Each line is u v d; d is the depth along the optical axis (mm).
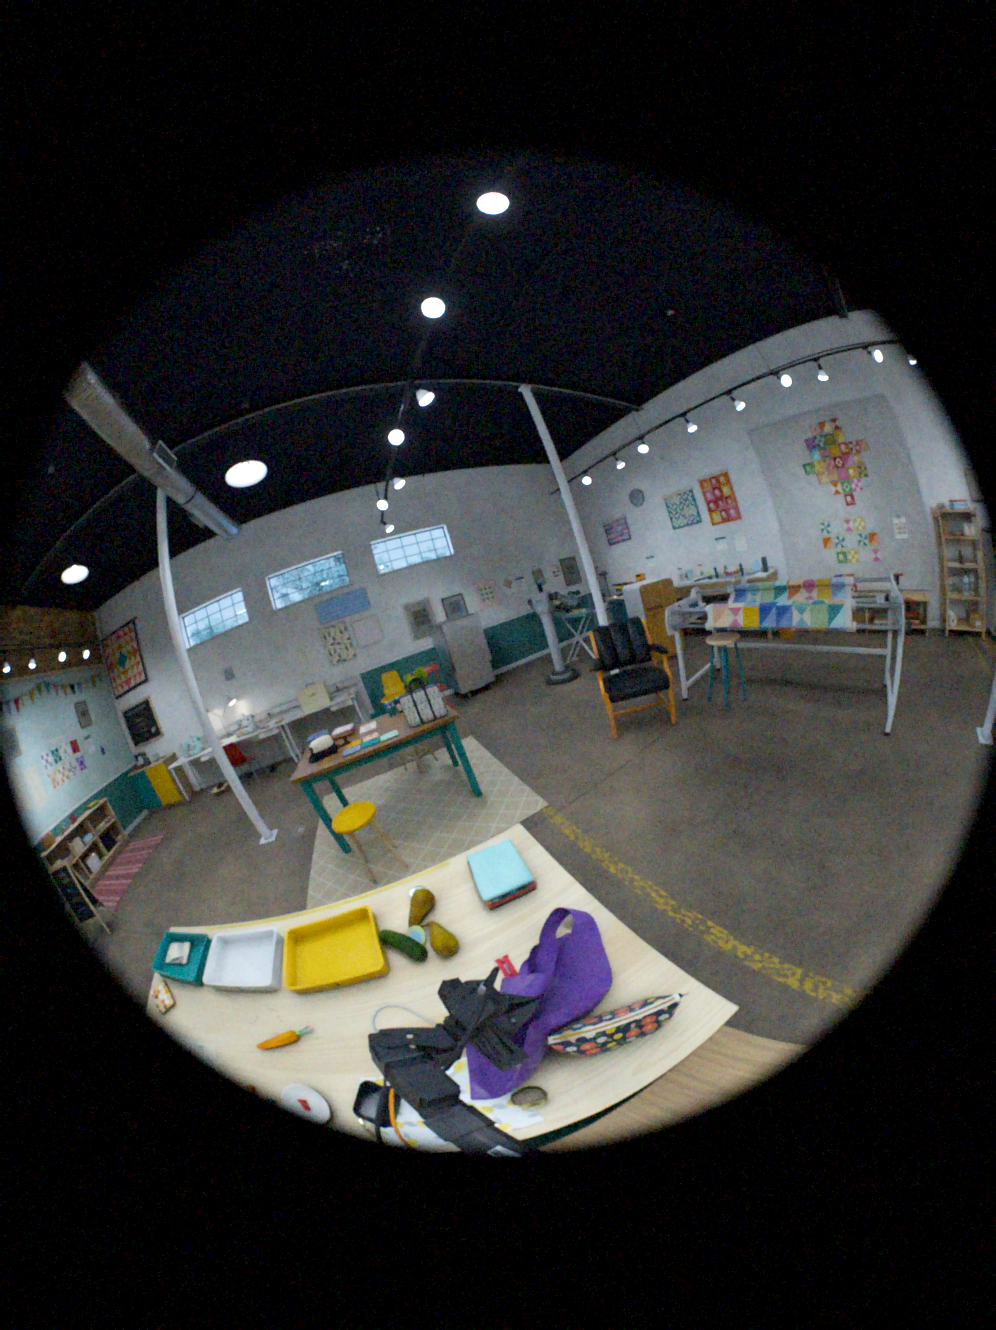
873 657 1496
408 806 2349
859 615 2045
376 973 369
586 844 1485
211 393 1190
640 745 2253
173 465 1128
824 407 1371
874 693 1177
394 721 2359
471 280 1210
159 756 3014
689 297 1218
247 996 201
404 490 4978
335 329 1329
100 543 1392
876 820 503
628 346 2299
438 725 2069
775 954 387
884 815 475
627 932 396
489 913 542
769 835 951
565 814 1799
